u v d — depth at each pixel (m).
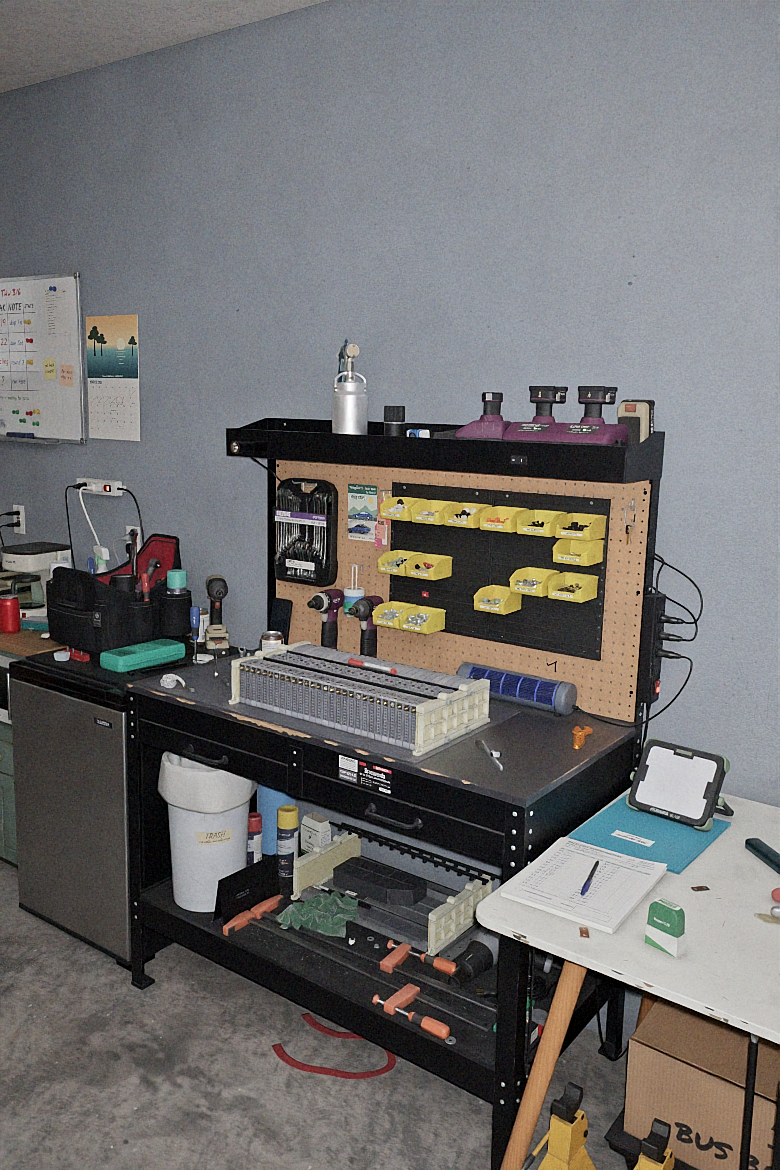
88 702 2.777
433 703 2.149
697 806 2.093
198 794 2.559
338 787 2.212
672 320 2.250
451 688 2.291
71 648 3.140
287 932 2.542
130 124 3.235
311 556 2.878
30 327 3.687
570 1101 1.978
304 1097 2.355
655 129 2.220
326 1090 2.380
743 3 2.081
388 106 2.632
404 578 2.737
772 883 1.875
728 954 1.628
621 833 2.058
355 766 2.175
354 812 2.193
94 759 2.792
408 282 2.666
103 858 2.826
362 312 2.772
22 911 3.169
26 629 3.378
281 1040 2.558
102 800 2.794
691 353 2.234
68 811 2.902
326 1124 2.271
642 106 2.231
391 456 2.473
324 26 2.723
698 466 2.257
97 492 3.541
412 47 2.566
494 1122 2.068
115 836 2.778
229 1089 2.377
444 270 2.594
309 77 2.776
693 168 2.181
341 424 2.615
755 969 1.588
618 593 2.360
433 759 2.116
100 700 2.737
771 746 2.242
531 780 2.011
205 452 3.229
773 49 2.057
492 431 2.348
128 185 3.280
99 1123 2.264
